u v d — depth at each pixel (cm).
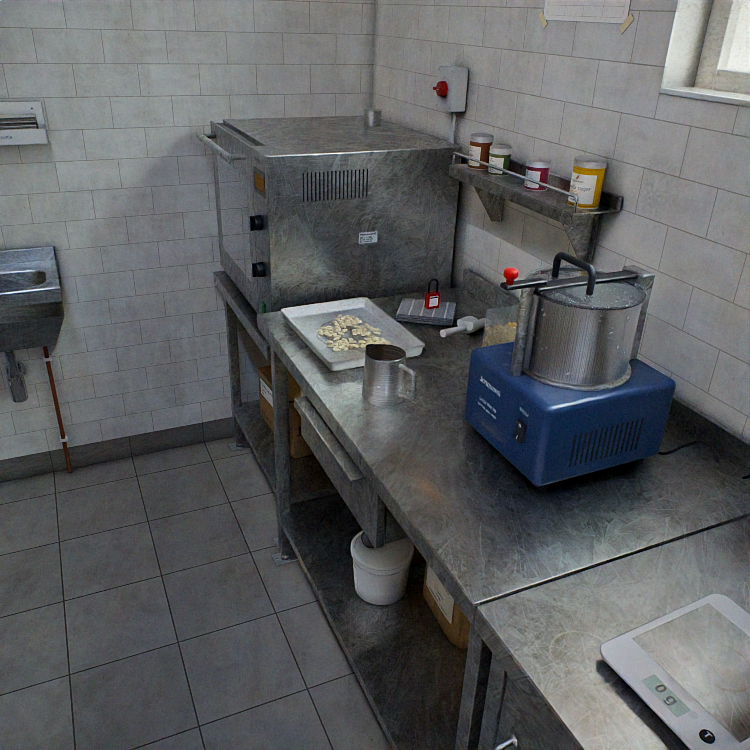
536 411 125.1
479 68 202.7
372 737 184.7
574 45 166.0
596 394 126.9
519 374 132.2
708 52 143.9
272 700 193.5
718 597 106.2
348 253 210.8
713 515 126.9
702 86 146.5
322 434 156.1
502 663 101.2
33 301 222.7
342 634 189.2
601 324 122.9
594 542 119.4
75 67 226.2
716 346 143.0
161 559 241.0
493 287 211.1
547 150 181.1
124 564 238.3
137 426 289.6
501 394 134.8
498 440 138.5
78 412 276.7
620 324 123.9
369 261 214.9
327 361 170.5
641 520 125.0
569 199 162.0
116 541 248.3
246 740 182.8
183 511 264.0
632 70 151.3
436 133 230.7
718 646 97.8
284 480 226.8
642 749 85.9
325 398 160.3
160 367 282.5
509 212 200.7
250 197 209.9
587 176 156.8
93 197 245.1
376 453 141.2
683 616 102.5
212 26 237.2
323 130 229.5
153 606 222.2
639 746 86.3
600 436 130.2
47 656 204.1
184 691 195.2
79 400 274.8
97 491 273.1
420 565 213.6
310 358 178.2
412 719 167.2
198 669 201.8
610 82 157.6
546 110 178.9
